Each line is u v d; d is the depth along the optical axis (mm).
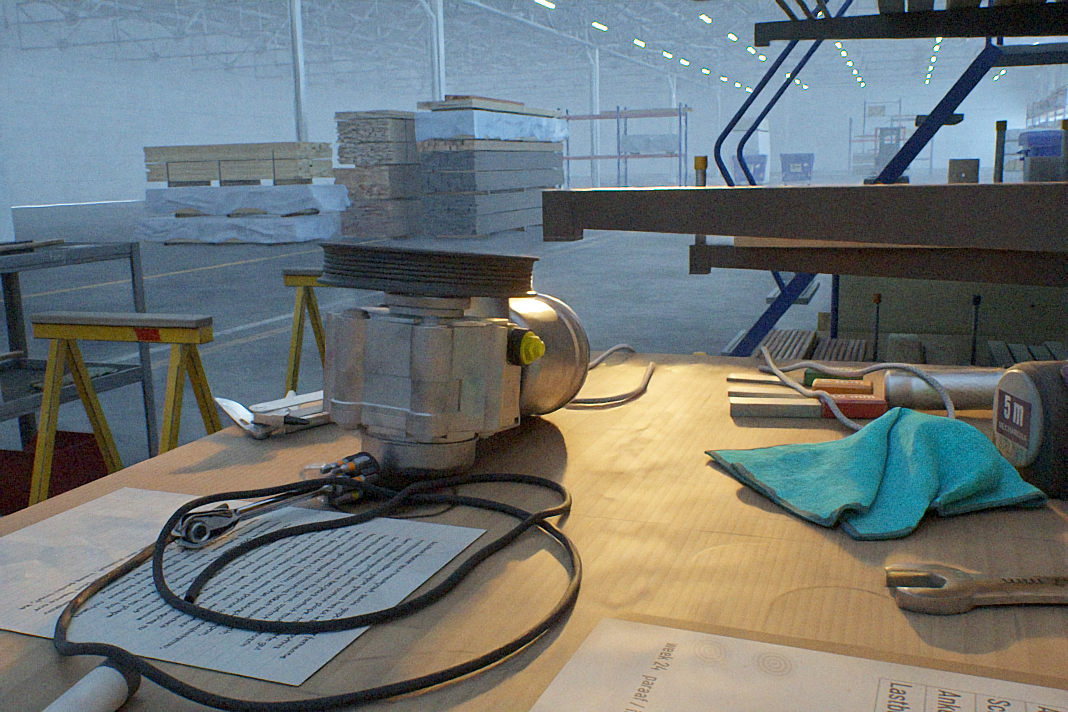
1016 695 345
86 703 336
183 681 375
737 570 465
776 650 381
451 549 497
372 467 573
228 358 6036
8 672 385
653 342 6236
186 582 464
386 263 554
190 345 2439
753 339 4452
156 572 460
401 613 423
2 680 379
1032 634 396
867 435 578
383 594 446
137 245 2934
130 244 2912
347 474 572
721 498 565
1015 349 3122
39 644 408
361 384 588
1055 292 3426
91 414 2648
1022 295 3462
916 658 373
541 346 624
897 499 530
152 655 394
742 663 372
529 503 564
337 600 441
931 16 2945
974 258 2104
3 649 404
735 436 691
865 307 3639
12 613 435
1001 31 2892
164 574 474
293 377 3513
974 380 719
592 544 501
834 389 779
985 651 384
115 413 4708
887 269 2166
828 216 1230
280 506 537
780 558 478
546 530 516
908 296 3585
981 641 392
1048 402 548
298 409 747
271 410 711
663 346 6092
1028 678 357
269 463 653
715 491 577
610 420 742
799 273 4334
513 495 578
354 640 405
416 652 394
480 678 372
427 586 455
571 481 602
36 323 2535
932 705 340
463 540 508
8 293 3126
